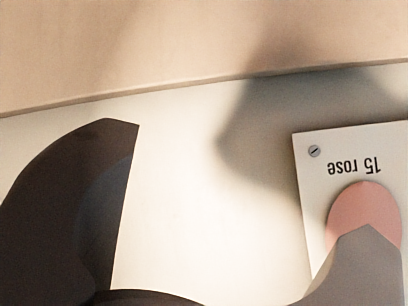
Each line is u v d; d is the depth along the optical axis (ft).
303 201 0.844
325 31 0.797
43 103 0.699
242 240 0.851
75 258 0.253
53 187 0.286
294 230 0.870
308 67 0.804
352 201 0.848
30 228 0.248
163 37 0.740
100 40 0.716
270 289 0.864
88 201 0.315
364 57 0.813
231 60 0.766
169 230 0.822
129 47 0.728
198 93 0.824
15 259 0.226
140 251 0.811
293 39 0.786
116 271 0.802
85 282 0.244
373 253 0.453
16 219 0.247
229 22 0.763
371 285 0.395
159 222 0.817
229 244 0.846
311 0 0.790
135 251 0.809
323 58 0.798
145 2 0.730
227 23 0.762
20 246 0.235
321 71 0.869
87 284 0.244
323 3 0.794
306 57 0.792
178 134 0.819
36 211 0.261
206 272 0.838
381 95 0.895
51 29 0.694
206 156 0.832
